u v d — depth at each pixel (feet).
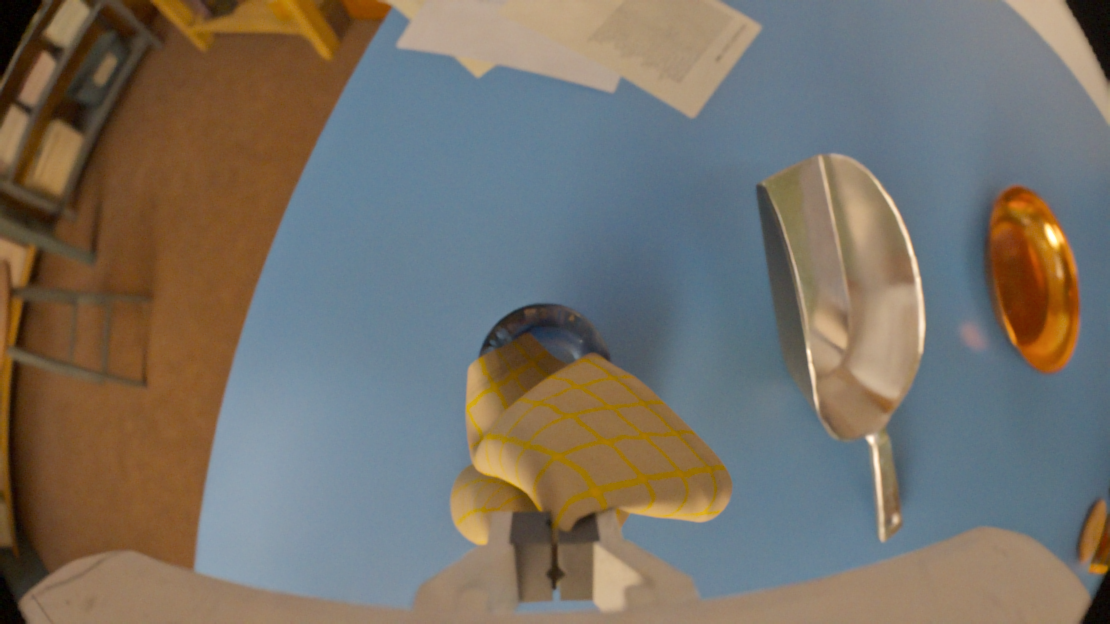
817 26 1.199
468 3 1.233
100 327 3.975
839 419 0.927
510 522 0.343
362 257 1.131
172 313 3.949
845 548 0.985
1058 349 0.958
